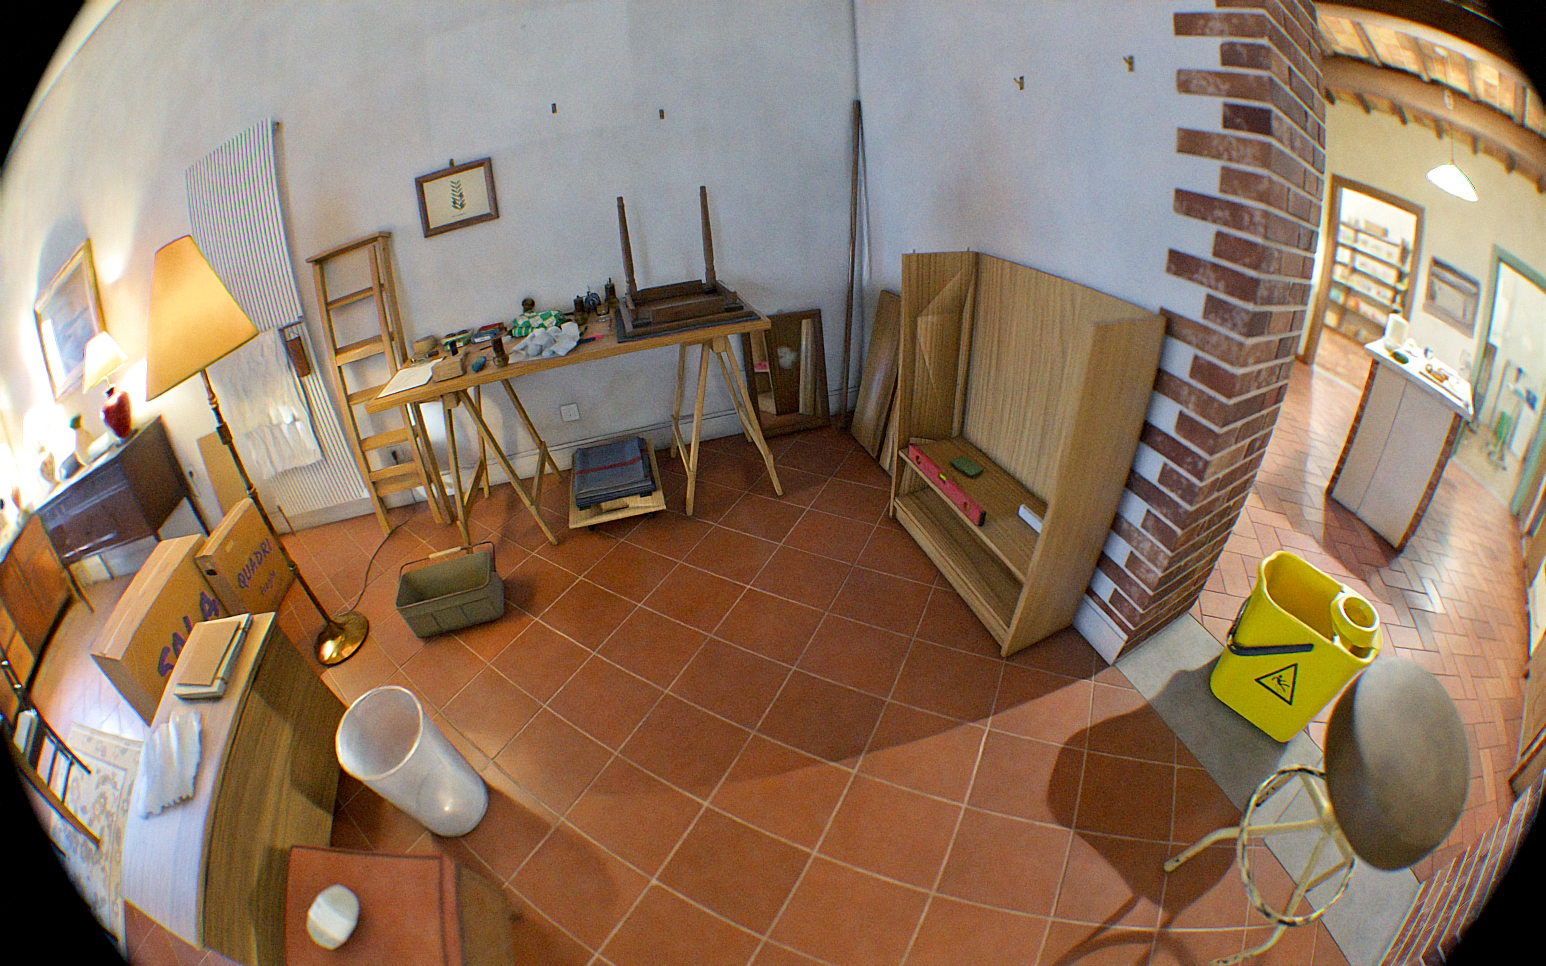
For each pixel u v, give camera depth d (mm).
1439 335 1847
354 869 526
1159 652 1348
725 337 1833
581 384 2376
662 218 2132
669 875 937
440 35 1365
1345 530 1602
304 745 856
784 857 982
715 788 1153
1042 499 1589
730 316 1789
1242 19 486
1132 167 959
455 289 1954
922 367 1781
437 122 1569
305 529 2102
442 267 1885
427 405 2140
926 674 1431
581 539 2053
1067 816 970
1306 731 903
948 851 956
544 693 1396
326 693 1059
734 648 1564
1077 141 1092
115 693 733
